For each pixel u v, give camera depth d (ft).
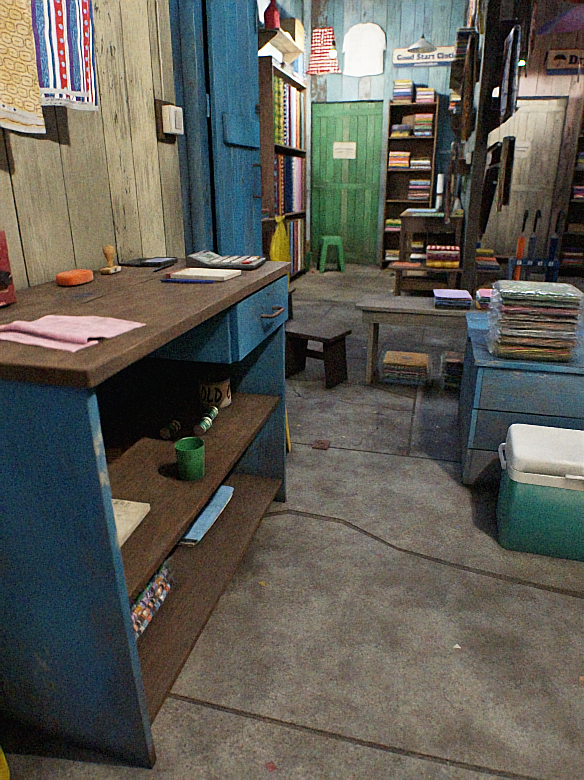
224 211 7.127
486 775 3.330
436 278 16.823
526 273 14.021
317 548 5.527
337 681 4.022
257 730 3.651
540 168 21.291
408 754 3.484
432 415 8.658
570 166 20.298
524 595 4.847
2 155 3.782
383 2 20.349
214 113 6.565
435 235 21.652
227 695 3.911
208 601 4.378
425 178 22.269
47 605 3.031
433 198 22.505
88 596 2.901
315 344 12.481
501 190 12.861
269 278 4.696
